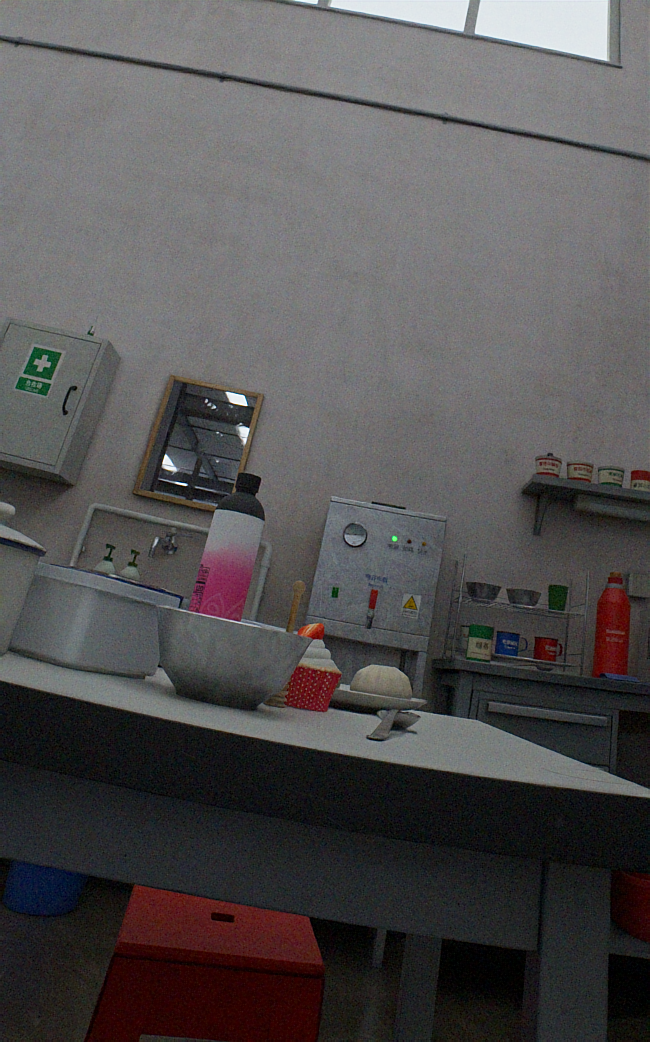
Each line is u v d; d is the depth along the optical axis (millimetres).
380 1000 1725
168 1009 745
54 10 4057
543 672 2102
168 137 3687
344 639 2480
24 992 1482
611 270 3587
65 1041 1350
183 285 3279
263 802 383
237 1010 759
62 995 1496
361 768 398
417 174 3746
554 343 3350
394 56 4150
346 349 3218
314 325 3258
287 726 475
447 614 2702
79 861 381
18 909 1830
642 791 414
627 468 3082
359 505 2608
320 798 387
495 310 3402
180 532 2738
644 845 391
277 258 3408
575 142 3948
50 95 3739
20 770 400
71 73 3831
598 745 2038
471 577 2784
